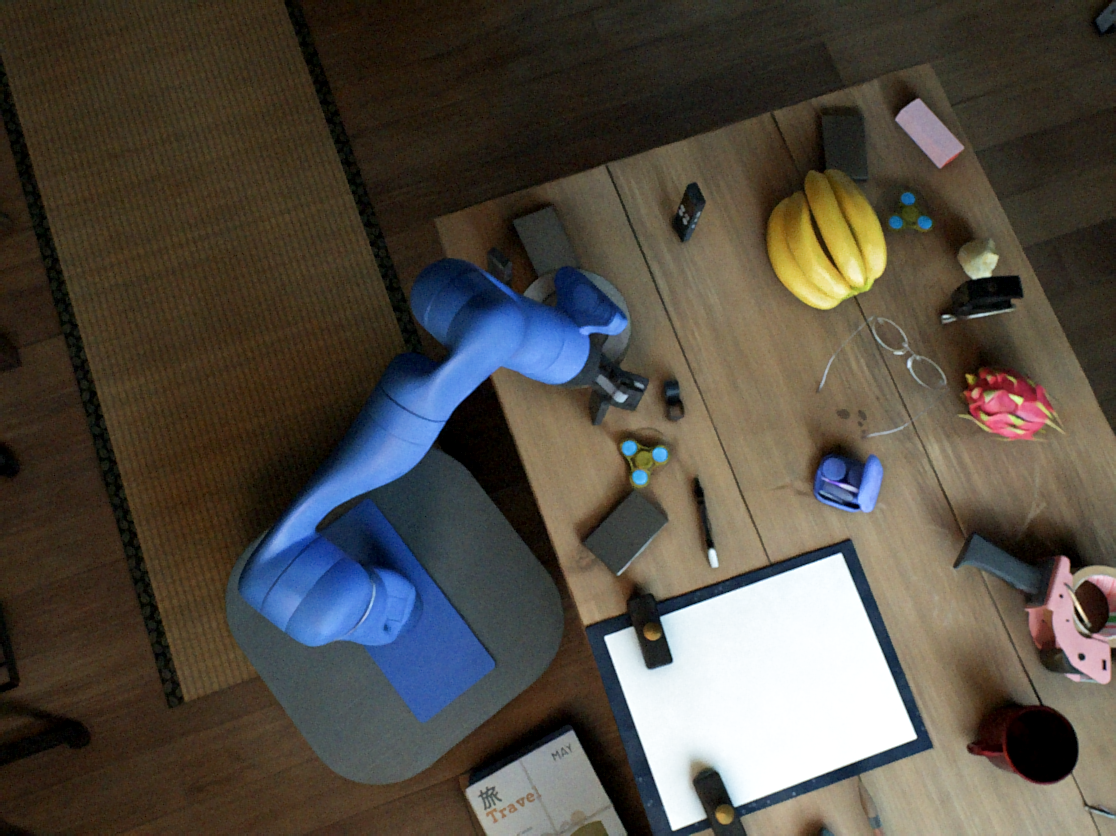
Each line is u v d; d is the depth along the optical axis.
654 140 2.232
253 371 2.073
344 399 2.068
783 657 1.280
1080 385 1.382
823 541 1.320
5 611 1.951
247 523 2.003
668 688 1.266
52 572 1.971
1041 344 1.393
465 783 1.915
